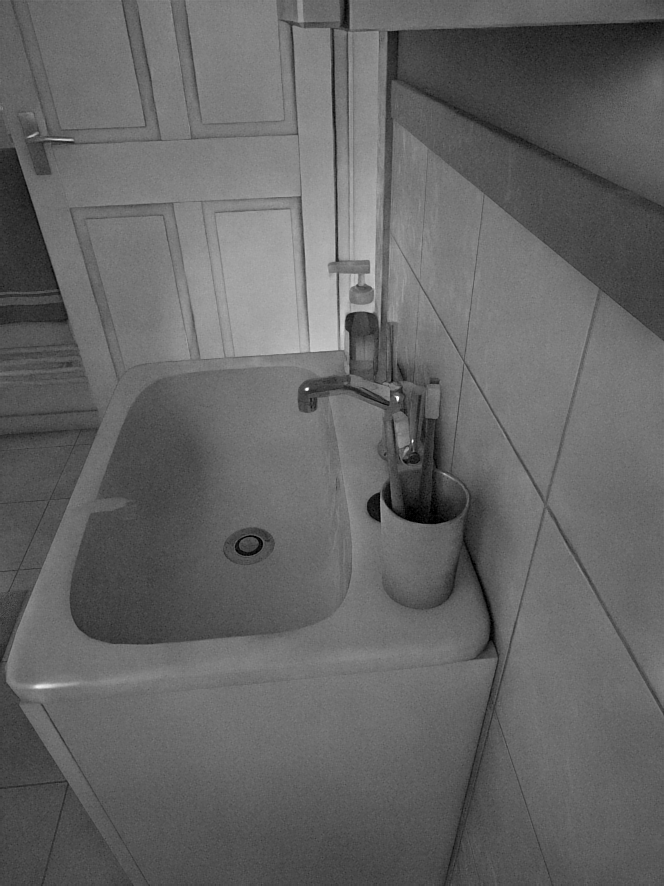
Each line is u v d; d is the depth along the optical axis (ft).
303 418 3.021
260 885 2.529
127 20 4.722
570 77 1.084
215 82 5.009
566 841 1.300
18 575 5.477
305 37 4.870
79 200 5.445
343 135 5.457
